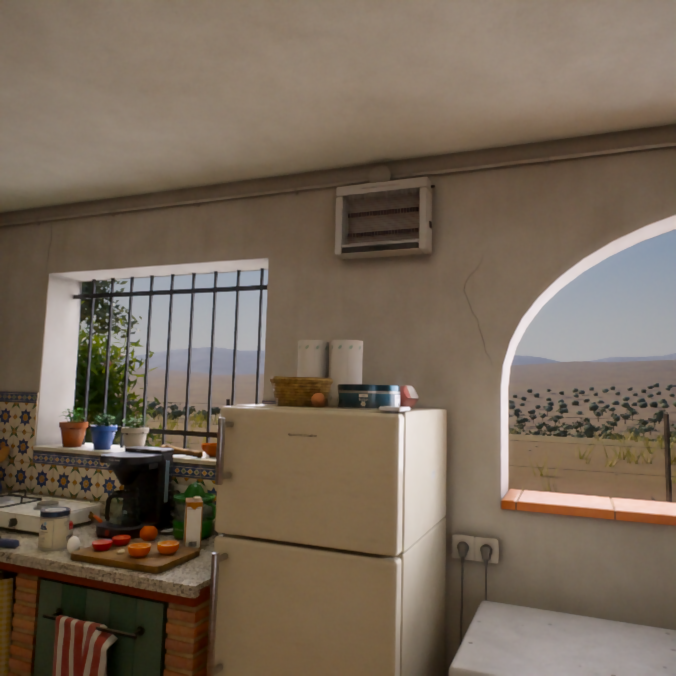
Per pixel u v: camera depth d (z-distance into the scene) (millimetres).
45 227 2963
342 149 2174
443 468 1983
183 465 2488
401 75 1660
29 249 2990
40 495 2763
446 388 2103
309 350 2016
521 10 1367
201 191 2611
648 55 1532
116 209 2775
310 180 2404
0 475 2761
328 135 2059
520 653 1476
